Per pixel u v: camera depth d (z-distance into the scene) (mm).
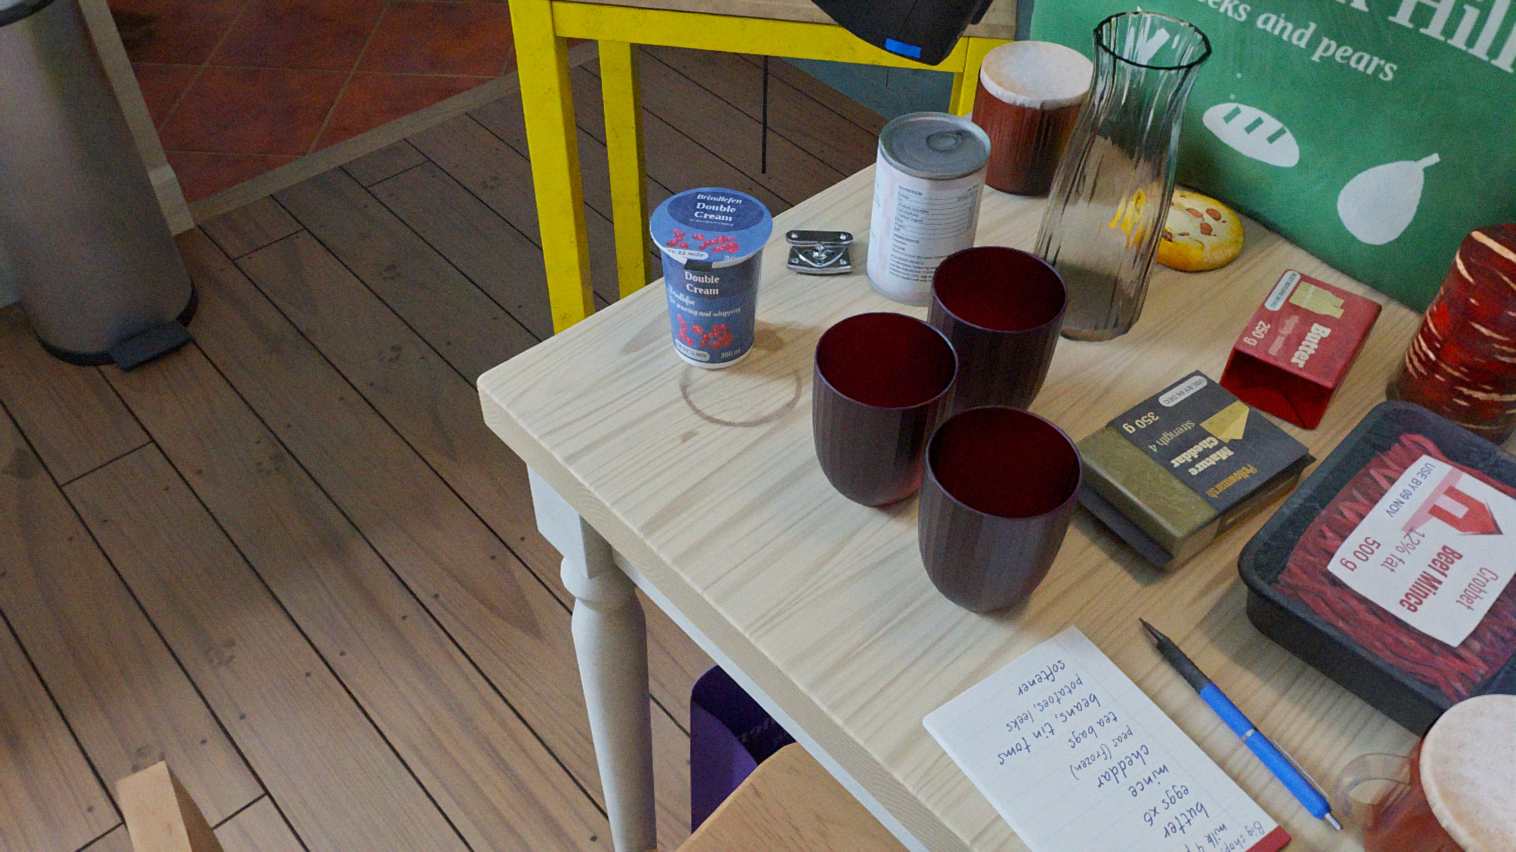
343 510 1711
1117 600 699
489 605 1605
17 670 1529
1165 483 718
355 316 1989
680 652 1559
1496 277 714
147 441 1796
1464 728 542
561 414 795
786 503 746
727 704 1177
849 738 642
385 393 1870
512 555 1661
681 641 1571
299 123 2370
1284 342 791
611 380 817
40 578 1625
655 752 1463
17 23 1544
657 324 855
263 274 2059
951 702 645
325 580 1629
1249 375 795
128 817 465
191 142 2322
